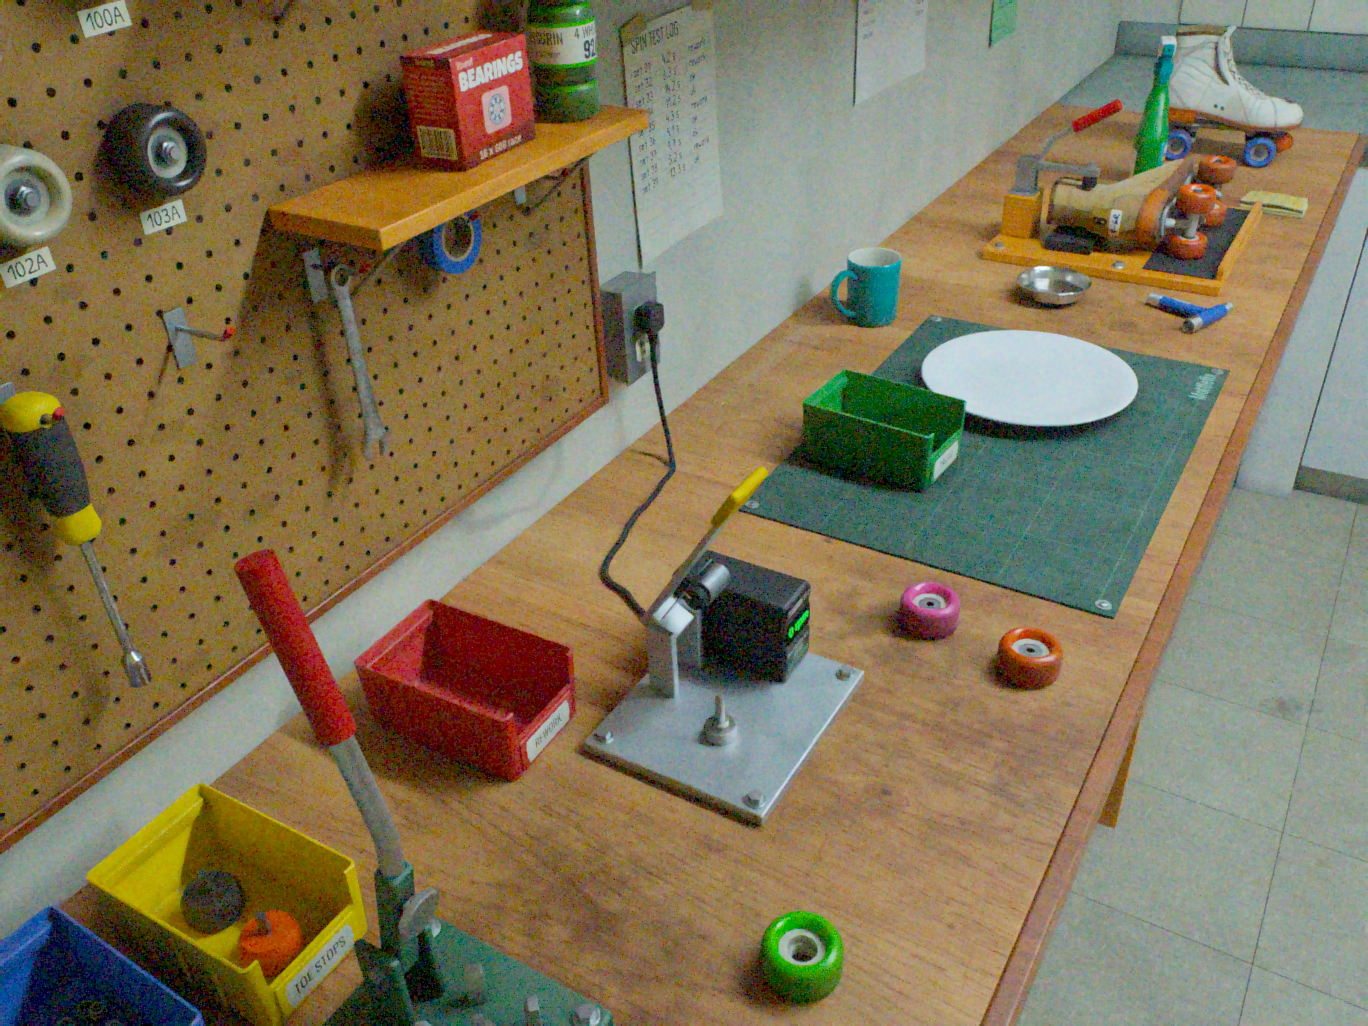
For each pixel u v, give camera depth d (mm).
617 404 1406
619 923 857
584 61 1007
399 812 957
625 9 1219
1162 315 1706
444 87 889
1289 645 2453
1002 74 2346
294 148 873
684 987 810
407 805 963
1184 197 1779
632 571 1226
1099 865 1998
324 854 836
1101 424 1439
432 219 855
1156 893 1945
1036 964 825
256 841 885
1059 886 869
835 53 1671
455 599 1198
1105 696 1037
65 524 751
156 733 898
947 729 1011
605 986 814
